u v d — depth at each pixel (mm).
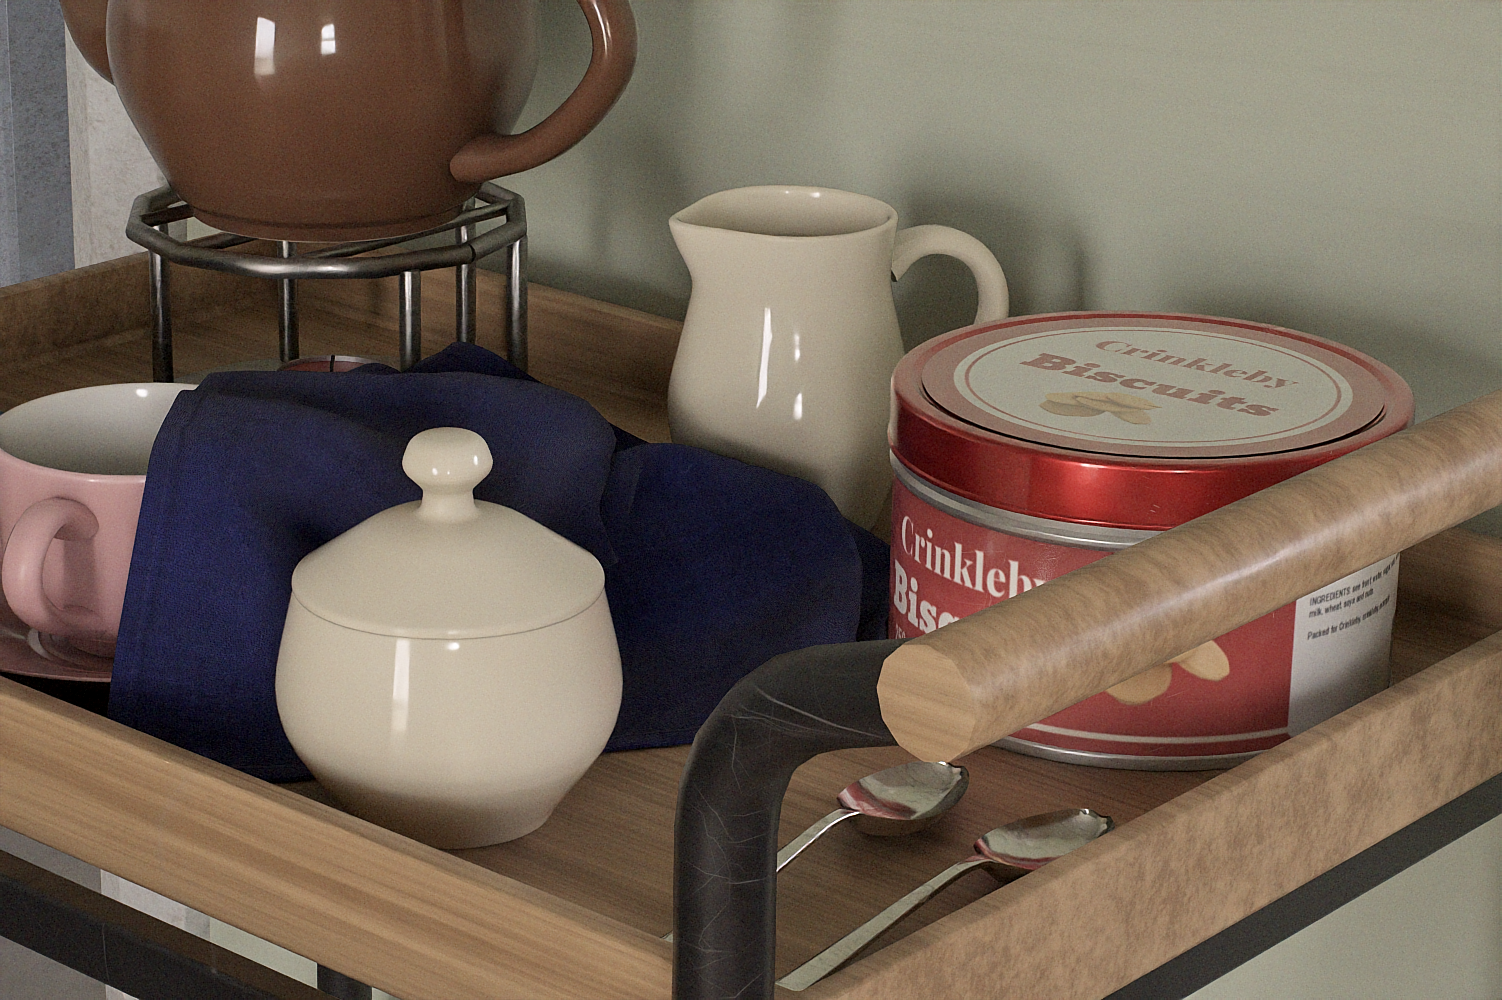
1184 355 1091
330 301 1421
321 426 1065
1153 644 787
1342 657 1037
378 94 1190
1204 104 1225
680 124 1376
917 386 1060
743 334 1160
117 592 1046
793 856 948
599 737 968
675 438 1187
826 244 1148
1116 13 1239
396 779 947
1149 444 1014
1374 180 1190
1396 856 1033
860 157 1324
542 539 968
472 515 964
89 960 963
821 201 1203
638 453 1116
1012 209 1286
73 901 966
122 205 1567
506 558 953
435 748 941
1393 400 1054
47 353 1355
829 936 927
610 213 1409
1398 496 854
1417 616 1137
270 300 1430
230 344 1378
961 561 1033
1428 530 868
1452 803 1051
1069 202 1270
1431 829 1045
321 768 960
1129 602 782
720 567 1115
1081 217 1268
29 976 2480
